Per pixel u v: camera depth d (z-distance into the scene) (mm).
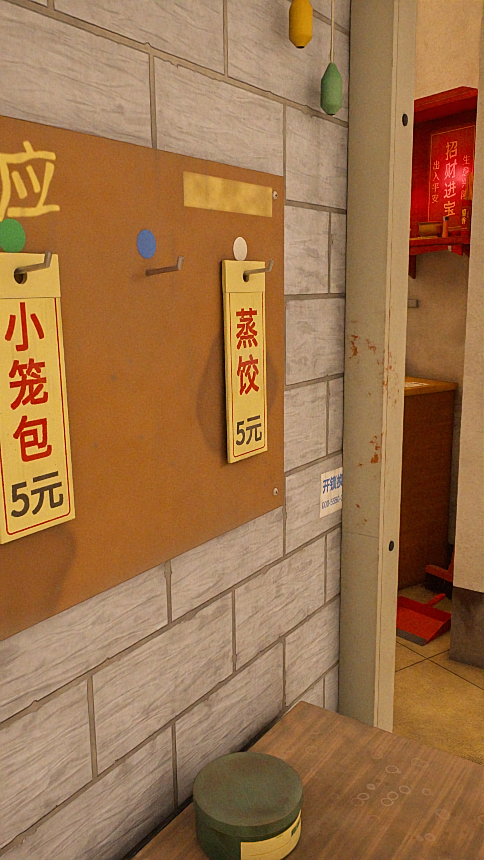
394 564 959
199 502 657
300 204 772
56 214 490
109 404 550
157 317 584
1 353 457
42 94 486
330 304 850
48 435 494
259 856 594
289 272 768
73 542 534
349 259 866
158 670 654
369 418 886
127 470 574
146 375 581
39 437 487
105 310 536
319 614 912
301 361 808
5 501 469
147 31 560
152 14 562
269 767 657
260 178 683
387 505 917
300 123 755
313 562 883
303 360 812
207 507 668
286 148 738
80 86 512
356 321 874
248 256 680
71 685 566
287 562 830
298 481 831
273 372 738
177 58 591
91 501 545
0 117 447
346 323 882
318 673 927
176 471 625
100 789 607
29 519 487
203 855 615
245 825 586
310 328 817
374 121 820
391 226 839
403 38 813
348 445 909
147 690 644
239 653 765
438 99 2752
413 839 630
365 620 938
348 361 889
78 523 536
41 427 488
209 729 733
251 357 688
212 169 623
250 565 765
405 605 2882
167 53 581
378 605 928
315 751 750
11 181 458
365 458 898
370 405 882
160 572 642
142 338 572
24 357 471
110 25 529
